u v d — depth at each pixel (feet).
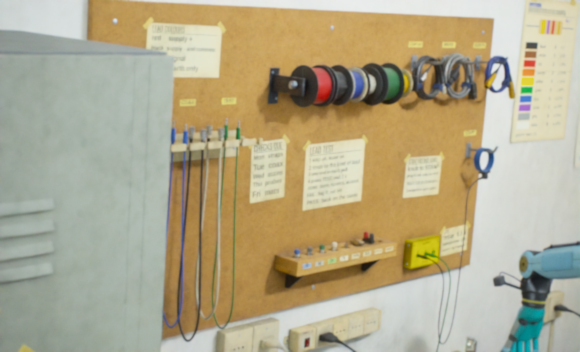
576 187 10.859
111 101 4.649
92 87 4.564
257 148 7.358
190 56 6.779
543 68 9.983
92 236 4.702
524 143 9.986
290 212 7.722
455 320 9.662
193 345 7.332
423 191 8.853
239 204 7.333
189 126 6.716
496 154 9.671
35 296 4.540
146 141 4.830
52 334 4.639
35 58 4.337
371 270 8.537
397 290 8.938
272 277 7.705
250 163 7.340
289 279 7.774
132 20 6.407
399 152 8.531
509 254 10.141
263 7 7.171
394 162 8.507
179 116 6.805
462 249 9.080
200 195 6.684
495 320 10.167
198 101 6.899
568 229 10.892
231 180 7.237
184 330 7.166
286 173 7.619
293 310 8.024
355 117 8.062
